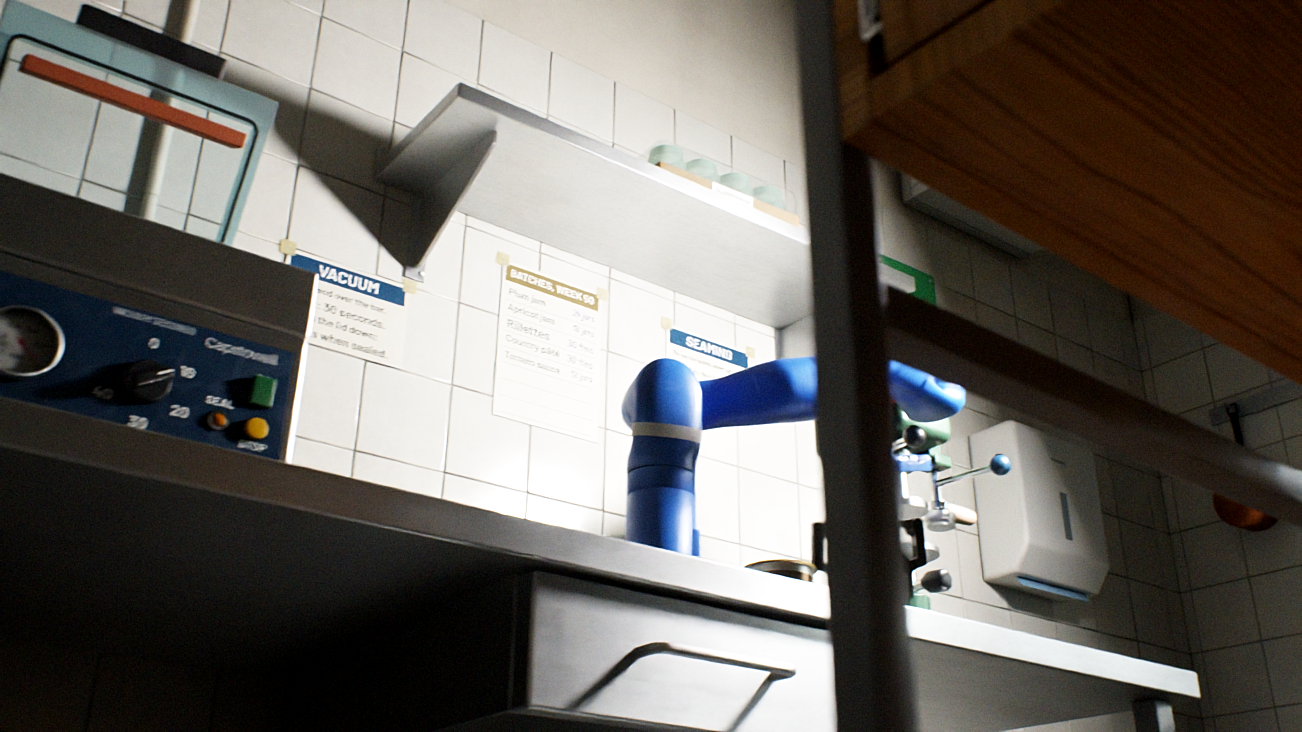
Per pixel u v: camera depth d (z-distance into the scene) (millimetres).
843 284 532
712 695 1307
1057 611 2847
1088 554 2767
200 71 1617
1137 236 630
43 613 1434
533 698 1180
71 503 1087
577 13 2583
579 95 2499
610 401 2272
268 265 1317
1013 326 3142
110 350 1185
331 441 1914
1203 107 536
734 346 2516
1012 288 3201
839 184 553
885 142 560
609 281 2376
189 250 1269
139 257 1235
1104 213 611
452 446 2040
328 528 1142
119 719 1602
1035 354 605
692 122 2676
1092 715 1938
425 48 2300
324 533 1156
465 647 1304
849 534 489
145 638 1540
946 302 3005
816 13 601
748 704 1331
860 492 491
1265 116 541
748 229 2255
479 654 1277
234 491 1064
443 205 2076
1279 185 588
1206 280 669
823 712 1391
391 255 2097
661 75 2674
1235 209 607
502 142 2024
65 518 1124
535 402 2167
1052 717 1957
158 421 1189
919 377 1723
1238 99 530
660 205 2187
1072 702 1846
